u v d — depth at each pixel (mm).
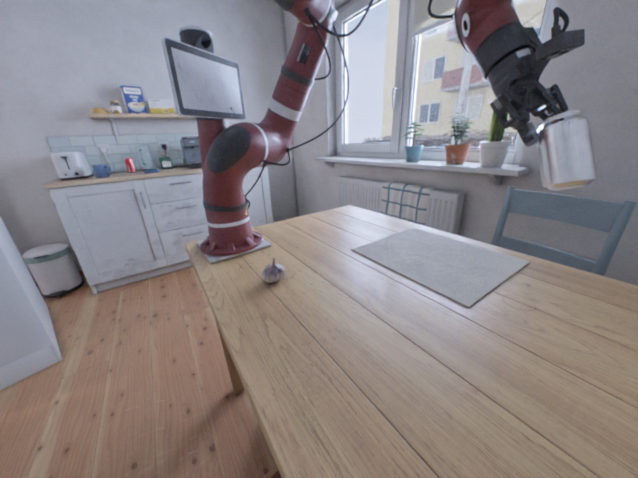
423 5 1506
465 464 267
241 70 2508
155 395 1141
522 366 374
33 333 1254
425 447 283
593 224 814
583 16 958
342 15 2039
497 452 276
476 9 459
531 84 464
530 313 480
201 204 2191
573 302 504
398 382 359
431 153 1698
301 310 520
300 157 2954
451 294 541
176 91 591
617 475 253
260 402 341
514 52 458
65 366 1318
